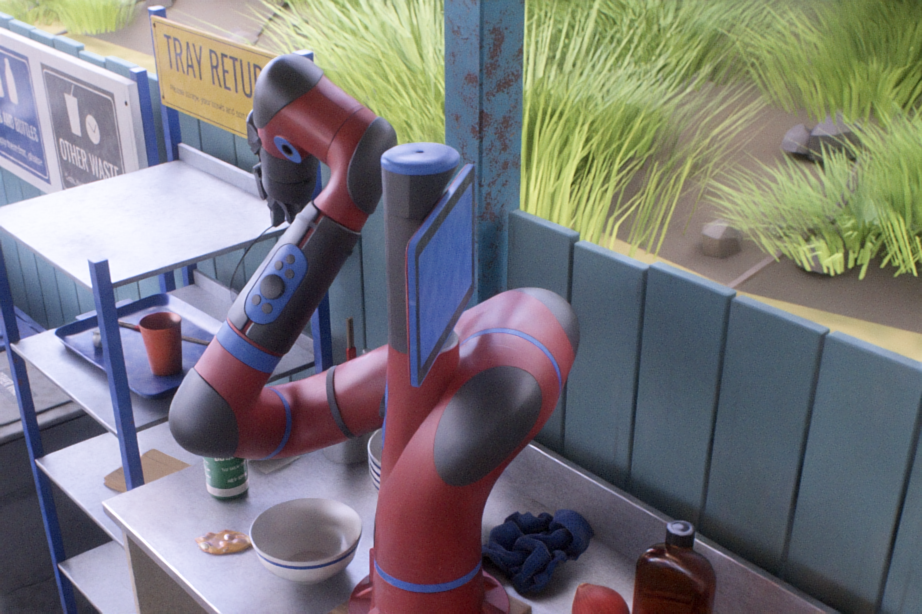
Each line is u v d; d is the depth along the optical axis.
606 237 5.861
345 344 2.281
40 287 3.556
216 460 1.875
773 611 1.540
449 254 1.373
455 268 1.408
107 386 2.209
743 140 5.920
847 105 5.721
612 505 1.721
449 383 1.424
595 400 1.771
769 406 1.514
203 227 2.115
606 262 1.656
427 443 1.427
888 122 5.752
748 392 1.533
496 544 1.732
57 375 2.256
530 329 1.463
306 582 1.693
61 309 3.476
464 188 1.398
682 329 1.586
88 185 2.331
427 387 1.415
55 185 2.963
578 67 6.780
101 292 1.908
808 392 1.458
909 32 6.000
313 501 1.781
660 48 6.843
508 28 1.663
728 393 1.561
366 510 1.868
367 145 1.503
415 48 7.372
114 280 1.946
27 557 2.878
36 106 2.886
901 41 5.798
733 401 1.558
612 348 1.704
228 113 2.172
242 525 1.854
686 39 6.969
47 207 2.243
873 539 1.456
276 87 1.523
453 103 1.735
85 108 2.664
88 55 2.752
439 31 7.754
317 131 1.520
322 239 1.534
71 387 2.214
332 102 1.517
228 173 2.287
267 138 1.595
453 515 1.459
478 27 1.640
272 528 1.772
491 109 1.704
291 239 1.548
